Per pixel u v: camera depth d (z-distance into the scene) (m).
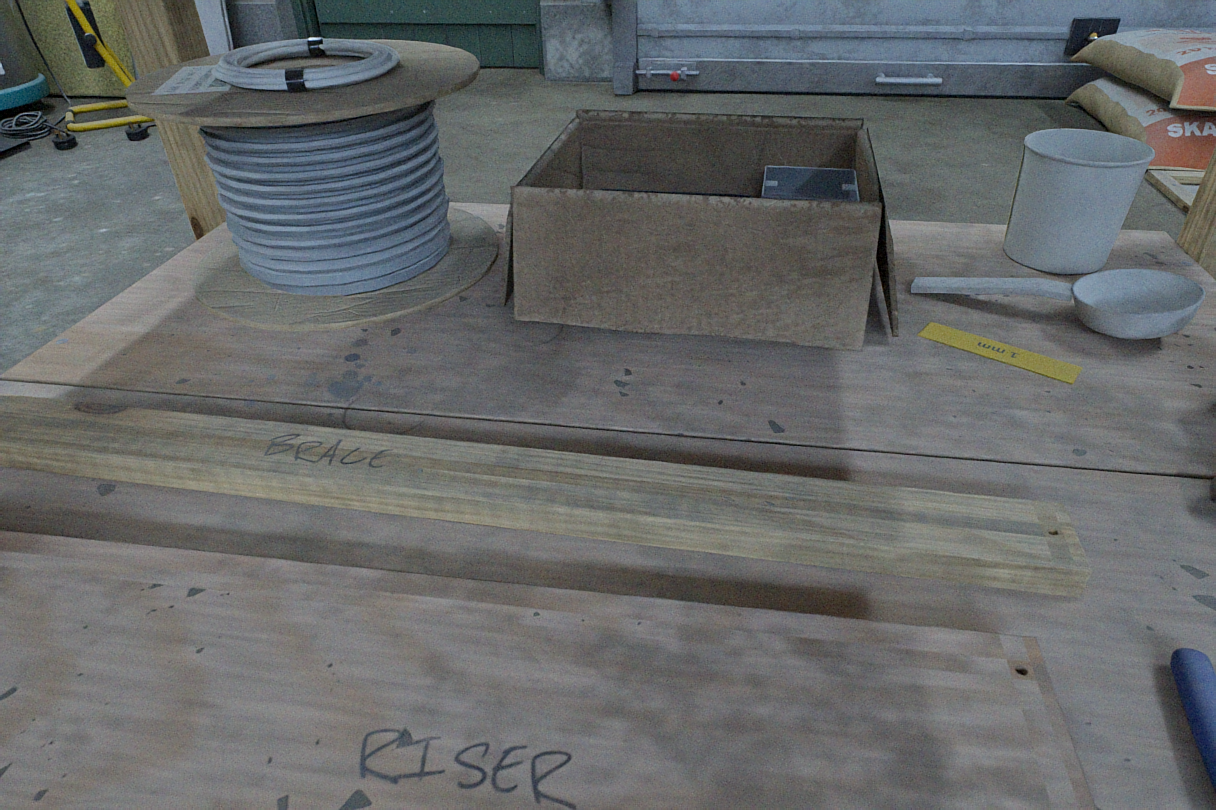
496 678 0.306
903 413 0.474
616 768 0.275
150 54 0.679
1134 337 0.519
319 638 0.323
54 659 0.318
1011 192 1.598
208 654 0.318
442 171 0.631
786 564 0.376
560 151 0.621
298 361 0.538
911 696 0.296
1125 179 0.573
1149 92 1.815
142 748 0.285
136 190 1.716
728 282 0.512
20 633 0.329
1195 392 0.486
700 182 0.687
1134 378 0.500
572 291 0.536
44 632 0.329
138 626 0.330
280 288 0.615
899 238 0.685
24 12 2.337
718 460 0.441
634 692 0.300
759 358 0.528
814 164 0.658
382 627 0.327
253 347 0.554
